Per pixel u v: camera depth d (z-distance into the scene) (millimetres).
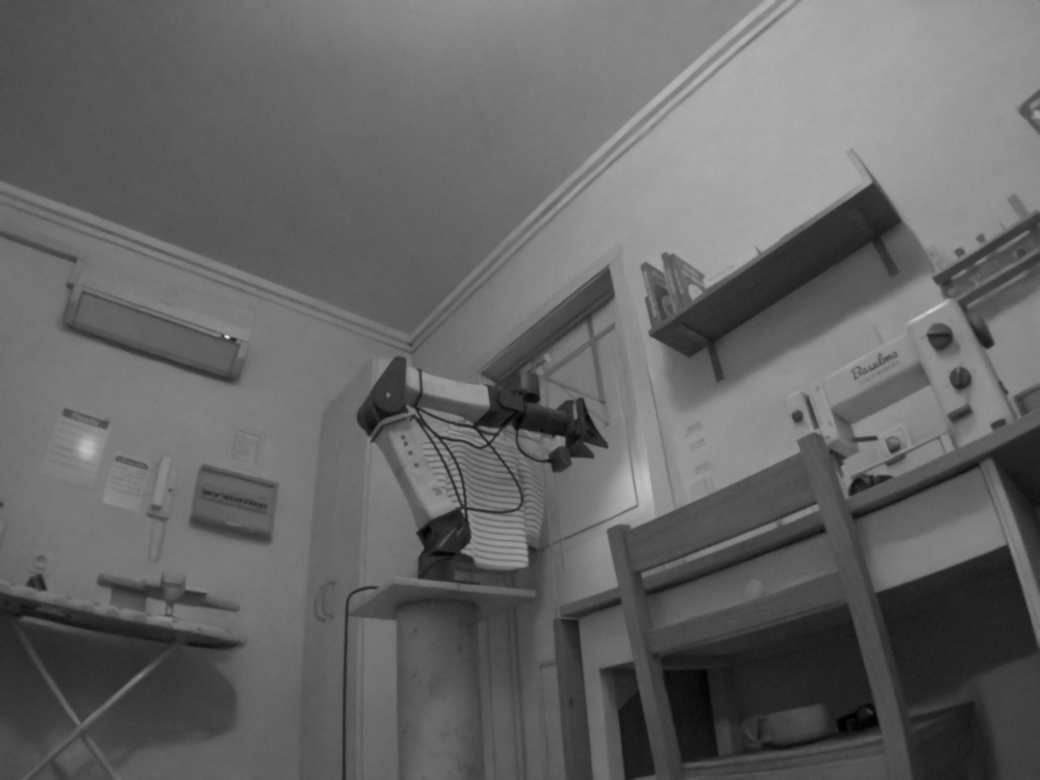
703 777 793
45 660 1602
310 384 2818
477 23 1860
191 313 2343
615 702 1064
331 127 2167
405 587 842
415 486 1030
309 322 2970
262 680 2071
